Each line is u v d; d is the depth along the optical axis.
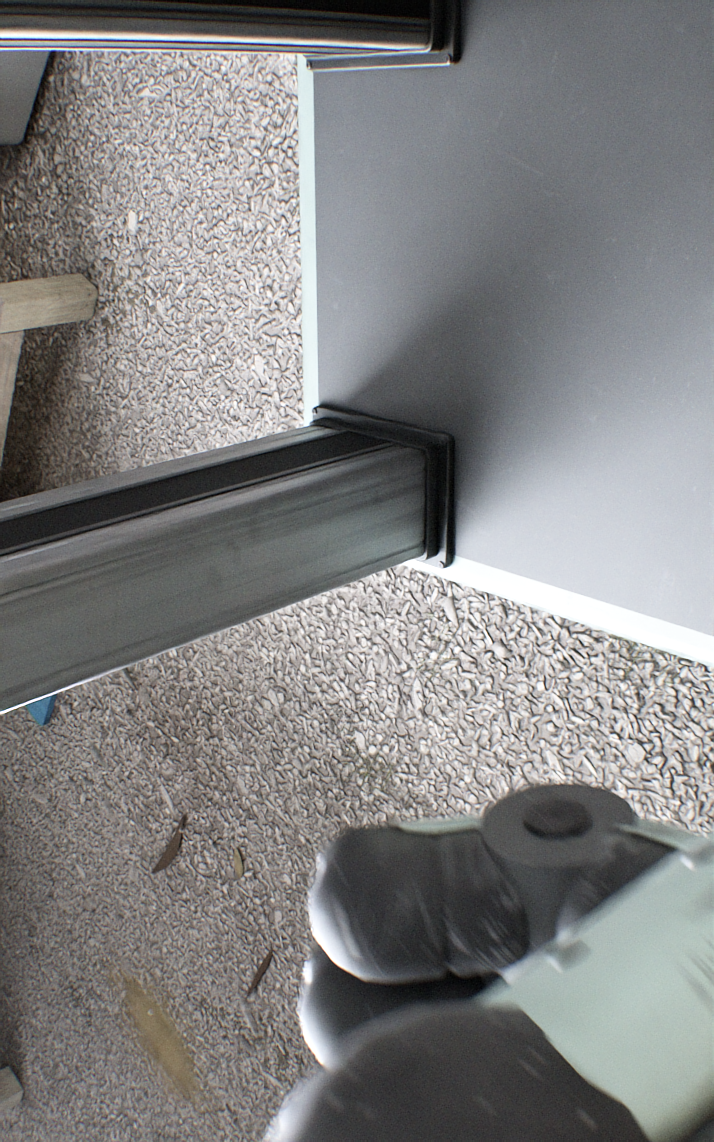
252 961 1.743
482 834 0.108
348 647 1.410
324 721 1.477
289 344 1.352
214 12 0.641
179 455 1.555
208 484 0.786
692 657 0.768
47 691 0.675
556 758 1.220
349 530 0.821
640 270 0.720
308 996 0.119
